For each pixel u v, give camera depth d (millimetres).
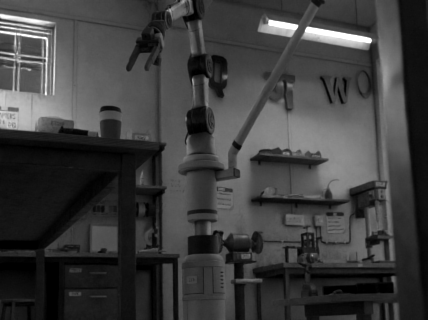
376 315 6326
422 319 470
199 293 2153
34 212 2479
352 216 6412
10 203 2285
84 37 5570
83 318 4564
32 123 5256
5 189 2053
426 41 517
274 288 5912
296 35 2162
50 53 5597
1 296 4930
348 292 3717
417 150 493
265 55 6314
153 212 5356
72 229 5233
